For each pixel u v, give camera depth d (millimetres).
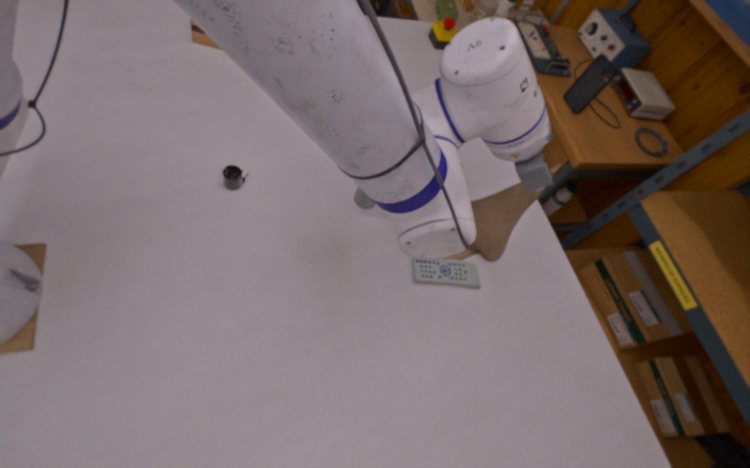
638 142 1226
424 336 808
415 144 377
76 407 609
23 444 573
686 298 946
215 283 755
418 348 792
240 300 751
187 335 698
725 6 1014
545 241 1016
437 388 763
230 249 795
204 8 239
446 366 789
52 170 783
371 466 670
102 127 857
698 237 1031
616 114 1292
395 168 381
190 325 707
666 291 1241
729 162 1224
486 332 848
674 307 1217
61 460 575
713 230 1060
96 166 810
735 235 1074
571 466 754
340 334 767
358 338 772
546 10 1892
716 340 890
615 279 1225
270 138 957
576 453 769
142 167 835
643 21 1457
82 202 767
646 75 1333
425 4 1500
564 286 961
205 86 985
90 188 784
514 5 1640
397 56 1238
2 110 492
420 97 556
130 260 736
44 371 621
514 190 751
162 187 824
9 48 449
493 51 470
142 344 674
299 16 251
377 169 379
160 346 679
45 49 919
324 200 908
